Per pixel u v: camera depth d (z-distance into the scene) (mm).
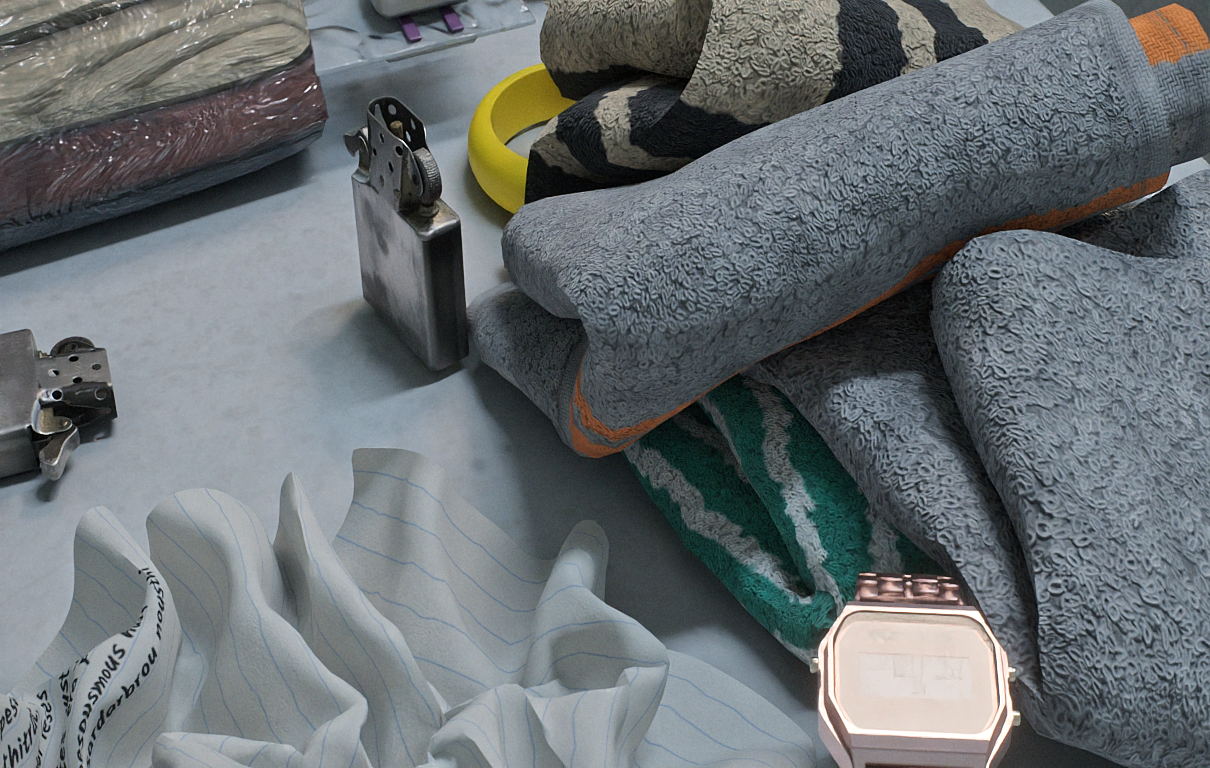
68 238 528
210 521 400
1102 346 385
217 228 529
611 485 453
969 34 469
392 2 539
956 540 372
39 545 443
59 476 451
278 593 409
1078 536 359
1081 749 395
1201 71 408
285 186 543
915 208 391
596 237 400
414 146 472
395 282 481
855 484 405
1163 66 407
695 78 450
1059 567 357
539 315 471
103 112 507
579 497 451
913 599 364
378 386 480
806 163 391
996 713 340
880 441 393
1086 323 386
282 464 461
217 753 355
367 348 491
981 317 386
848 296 396
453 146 555
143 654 376
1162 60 407
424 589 403
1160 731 354
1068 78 396
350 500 452
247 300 506
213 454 464
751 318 387
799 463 412
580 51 499
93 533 396
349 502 451
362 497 433
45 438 463
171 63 511
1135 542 360
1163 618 355
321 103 532
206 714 392
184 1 517
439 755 349
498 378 482
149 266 518
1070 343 382
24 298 509
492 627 412
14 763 367
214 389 481
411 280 472
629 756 385
